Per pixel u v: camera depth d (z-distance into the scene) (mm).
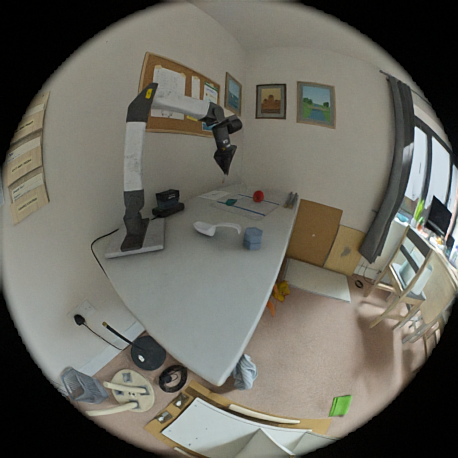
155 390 328
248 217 580
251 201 768
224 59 540
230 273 305
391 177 557
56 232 221
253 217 573
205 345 163
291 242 1378
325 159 930
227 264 331
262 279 290
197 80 498
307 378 407
